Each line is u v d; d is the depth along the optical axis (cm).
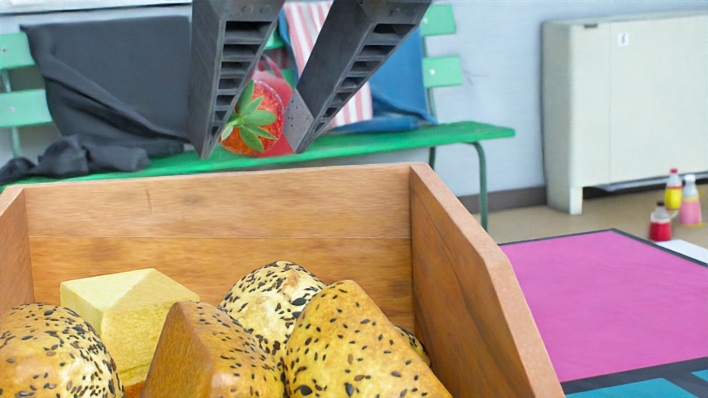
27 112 401.3
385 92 441.5
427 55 453.8
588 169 488.8
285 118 59.7
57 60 398.5
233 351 50.8
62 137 403.2
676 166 502.8
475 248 56.0
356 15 54.7
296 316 58.8
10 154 433.3
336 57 56.2
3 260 66.9
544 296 89.2
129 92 410.8
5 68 401.2
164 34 415.9
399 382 48.7
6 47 400.5
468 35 485.8
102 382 53.4
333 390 49.3
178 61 417.2
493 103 494.7
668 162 501.2
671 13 510.8
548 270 95.7
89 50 407.3
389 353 49.5
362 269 77.3
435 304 69.0
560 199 497.0
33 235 75.1
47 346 52.2
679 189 491.9
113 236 75.5
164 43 415.9
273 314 59.3
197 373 50.9
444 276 65.2
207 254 76.2
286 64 451.6
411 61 446.2
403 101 442.9
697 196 465.3
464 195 496.4
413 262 77.2
